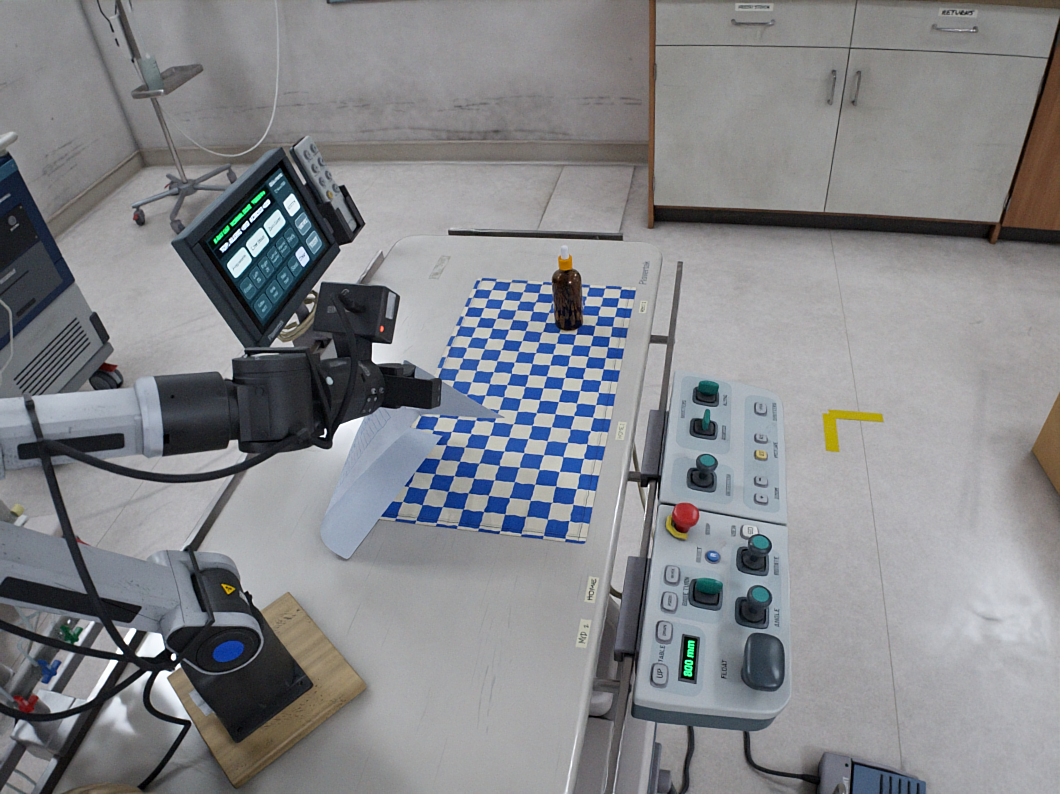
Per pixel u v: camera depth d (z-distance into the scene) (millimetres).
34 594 516
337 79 3375
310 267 1227
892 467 1931
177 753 700
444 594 815
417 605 807
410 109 3409
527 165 3453
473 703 719
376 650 770
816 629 1612
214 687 656
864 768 1339
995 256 2615
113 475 2162
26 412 466
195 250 996
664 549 822
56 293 2148
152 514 2033
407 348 1148
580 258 1296
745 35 2372
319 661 749
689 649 734
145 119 3714
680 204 2836
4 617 1806
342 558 862
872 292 2507
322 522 848
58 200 3369
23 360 2049
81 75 3403
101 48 3478
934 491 1859
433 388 670
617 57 3061
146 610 579
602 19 2968
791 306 2483
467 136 3446
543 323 1164
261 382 537
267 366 537
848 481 1911
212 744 689
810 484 1915
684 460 918
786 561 815
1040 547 1702
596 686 753
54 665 708
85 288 3008
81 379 2272
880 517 1817
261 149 3706
